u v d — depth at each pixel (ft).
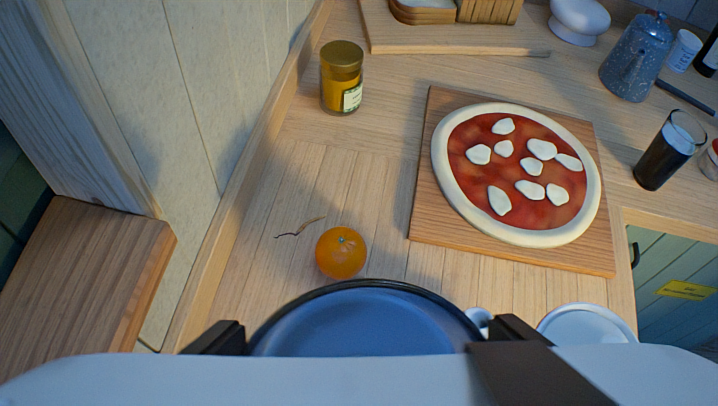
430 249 1.800
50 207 1.074
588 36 2.654
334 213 1.879
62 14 0.637
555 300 1.684
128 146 0.978
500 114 2.166
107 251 1.012
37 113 0.805
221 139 1.553
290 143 2.086
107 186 1.001
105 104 0.831
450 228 1.805
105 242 1.026
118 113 0.905
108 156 0.892
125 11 0.831
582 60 2.614
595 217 1.865
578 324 0.940
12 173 0.985
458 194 1.853
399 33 2.518
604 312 0.973
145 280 0.989
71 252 1.004
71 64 0.698
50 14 0.608
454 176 1.928
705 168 2.093
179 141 1.233
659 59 2.146
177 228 1.332
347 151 2.071
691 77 2.664
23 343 0.863
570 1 2.583
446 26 2.591
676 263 2.347
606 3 2.883
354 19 2.693
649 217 1.975
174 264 1.354
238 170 1.740
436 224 1.813
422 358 0.179
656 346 0.166
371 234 1.829
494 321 0.382
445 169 1.922
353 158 2.049
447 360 0.175
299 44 2.209
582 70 2.551
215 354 0.322
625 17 2.921
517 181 1.929
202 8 1.171
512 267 1.764
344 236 1.597
